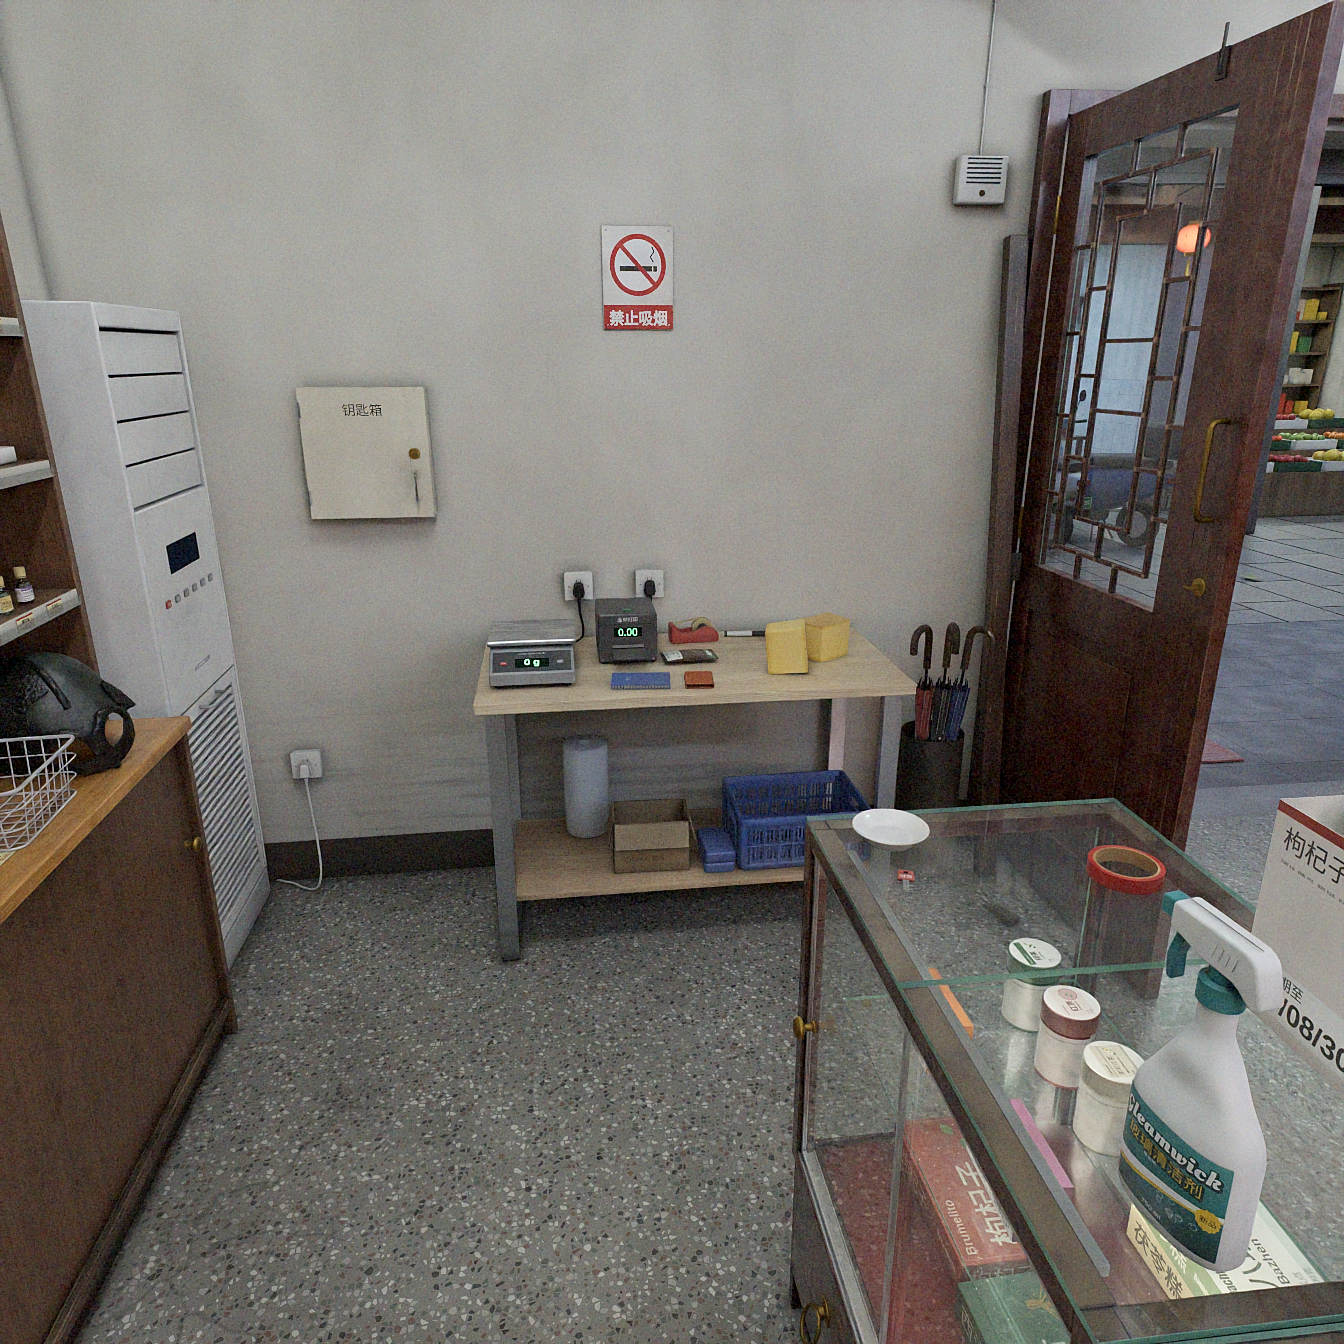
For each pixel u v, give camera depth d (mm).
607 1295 1746
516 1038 2388
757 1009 2491
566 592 2892
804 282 2737
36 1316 1553
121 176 2444
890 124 2638
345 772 3018
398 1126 2122
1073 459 2727
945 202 2720
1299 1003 946
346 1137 2094
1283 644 5588
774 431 2858
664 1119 2137
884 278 2762
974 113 2658
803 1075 1547
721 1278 1776
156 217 2481
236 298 2561
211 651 2602
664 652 2764
